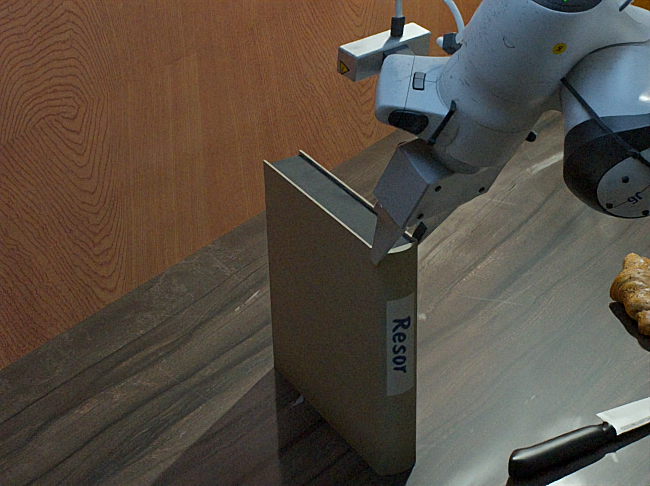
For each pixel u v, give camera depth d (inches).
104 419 60.65
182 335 66.08
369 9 78.64
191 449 58.74
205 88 69.54
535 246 72.33
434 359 63.91
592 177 41.79
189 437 59.44
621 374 62.56
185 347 65.22
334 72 77.77
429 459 57.80
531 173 79.27
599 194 42.05
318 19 75.18
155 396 62.00
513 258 71.36
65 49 61.38
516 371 62.95
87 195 65.15
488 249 72.19
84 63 62.53
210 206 72.59
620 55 42.97
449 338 65.33
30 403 61.78
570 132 42.70
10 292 63.07
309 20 74.59
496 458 57.75
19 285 63.39
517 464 56.00
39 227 63.31
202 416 60.67
